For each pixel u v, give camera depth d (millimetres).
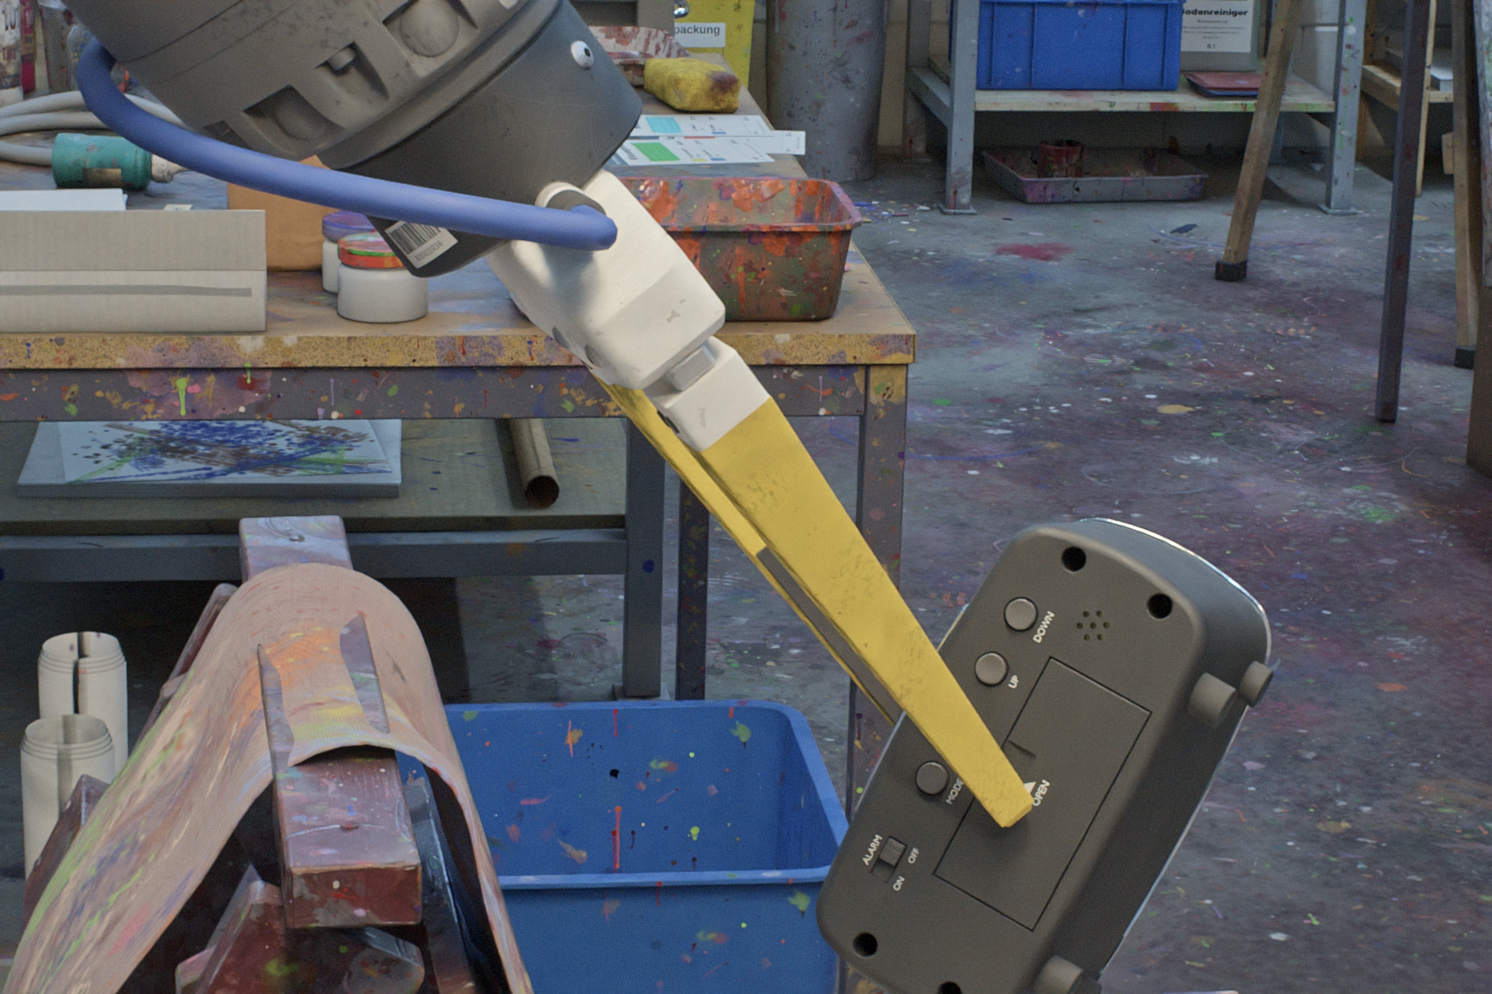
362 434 4126
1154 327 5694
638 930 2178
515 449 4086
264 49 700
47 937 1699
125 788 1727
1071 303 5840
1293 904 3429
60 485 3909
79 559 3804
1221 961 3294
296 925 1410
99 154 2897
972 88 6440
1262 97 5912
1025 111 7051
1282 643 4186
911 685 766
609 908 2171
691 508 3751
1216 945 3330
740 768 2474
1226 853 3550
